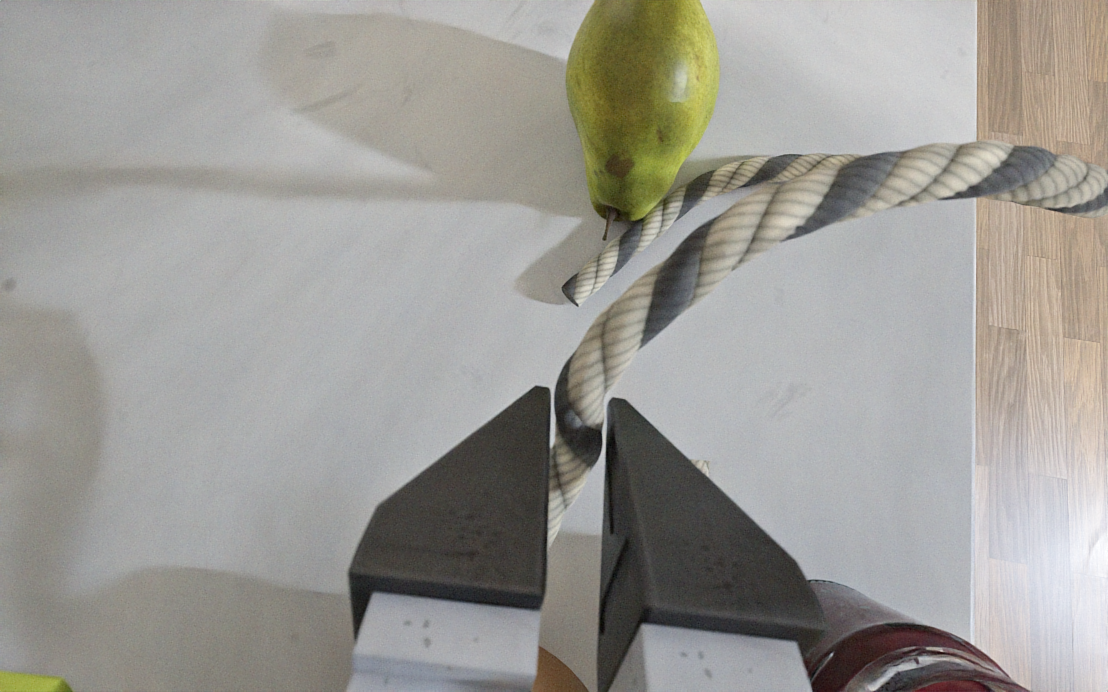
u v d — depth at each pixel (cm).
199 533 21.6
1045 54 111.5
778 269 23.9
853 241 24.1
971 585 21.0
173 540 21.6
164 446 22.4
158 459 22.3
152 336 23.4
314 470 22.1
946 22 26.6
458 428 22.5
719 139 25.3
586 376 11.1
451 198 24.8
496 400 22.7
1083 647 87.1
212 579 21.2
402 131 25.6
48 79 26.4
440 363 23.1
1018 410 95.5
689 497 9.8
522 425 11.1
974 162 10.6
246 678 20.5
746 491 21.8
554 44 26.5
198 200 24.9
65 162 25.4
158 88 26.2
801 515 21.6
